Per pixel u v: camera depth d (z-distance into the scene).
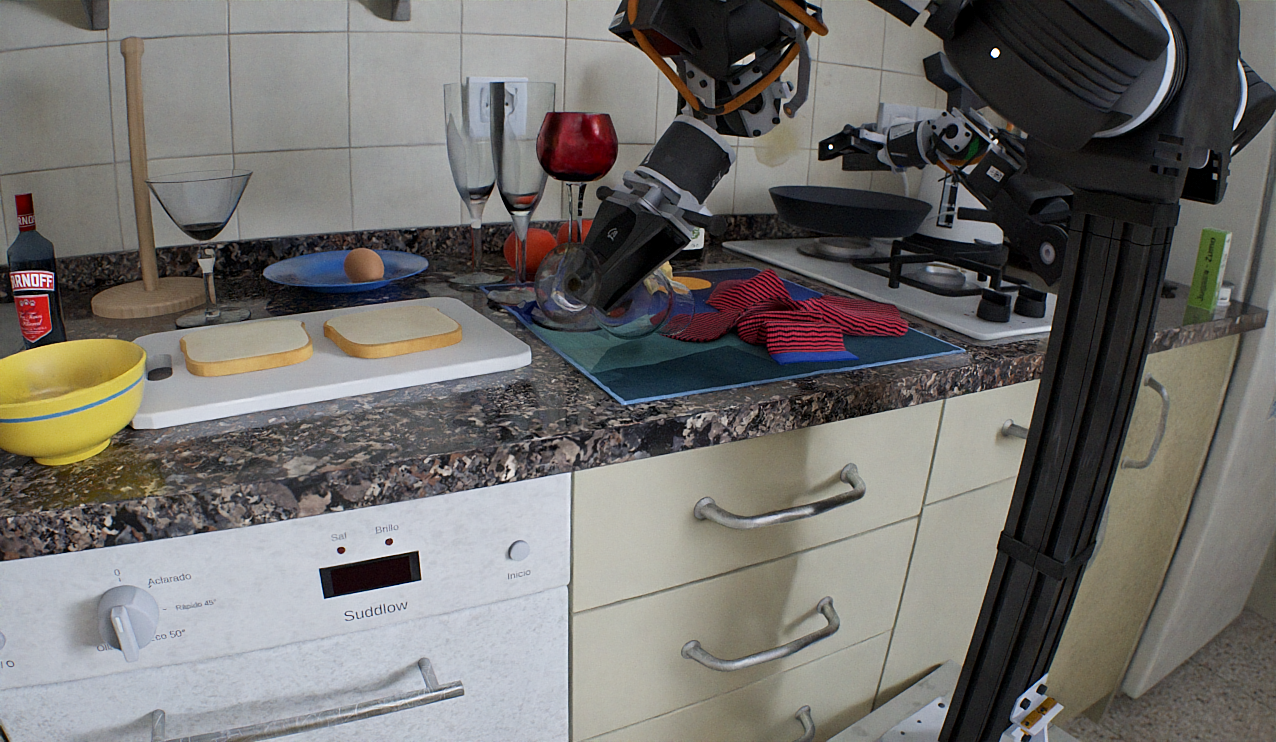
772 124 0.574
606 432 0.526
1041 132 0.379
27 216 0.515
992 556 0.894
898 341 0.742
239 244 0.913
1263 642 1.560
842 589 0.771
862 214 1.005
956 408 0.759
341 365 0.583
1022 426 0.830
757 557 0.694
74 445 0.405
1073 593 0.604
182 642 0.461
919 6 0.387
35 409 0.378
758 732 0.793
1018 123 0.380
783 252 1.123
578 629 0.627
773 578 0.715
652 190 0.545
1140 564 1.160
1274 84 0.978
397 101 0.962
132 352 0.476
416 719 0.572
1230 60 0.435
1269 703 1.358
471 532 0.535
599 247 0.591
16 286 0.519
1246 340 1.094
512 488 0.539
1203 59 0.402
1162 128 0.414
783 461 0.668
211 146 0.874
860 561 0.768
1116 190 0.451
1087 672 1.212
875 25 1.257
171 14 0.799
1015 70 0.365
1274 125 0.996
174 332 0.645
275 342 0.592
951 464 0.787
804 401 0.601
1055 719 1.218
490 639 0.578
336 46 0.903
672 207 0.539
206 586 0.458
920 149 0.897
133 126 0.712
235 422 0.501
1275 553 1.631
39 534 0.373
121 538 0.398
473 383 0.592
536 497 0.550
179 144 0.855
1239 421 1.120
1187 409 1.056
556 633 0.606
